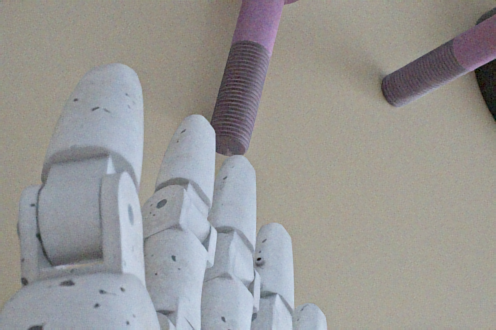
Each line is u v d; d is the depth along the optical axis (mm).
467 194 410
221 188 259
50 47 298
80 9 311
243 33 334
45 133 286
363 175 371
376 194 372
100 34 313
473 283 391
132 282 130
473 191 413
